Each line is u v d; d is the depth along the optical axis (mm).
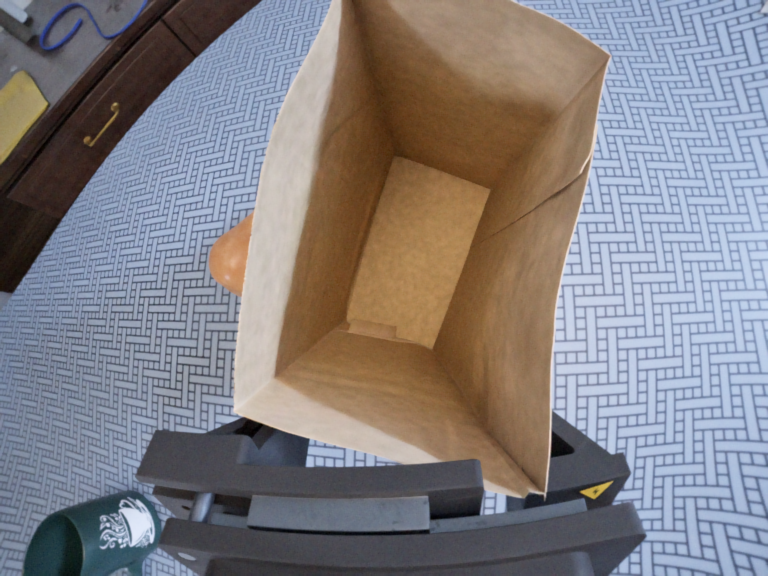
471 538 66
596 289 323
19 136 621
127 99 722
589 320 320
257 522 76
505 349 126
